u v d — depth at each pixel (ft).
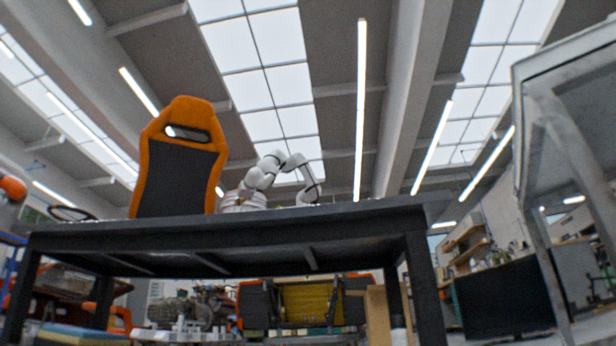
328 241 3.493
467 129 21.937
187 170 5.400
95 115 11.946
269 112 19.789
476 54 15.520
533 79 1.612
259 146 23.167
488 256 12.893
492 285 7.226
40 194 21.371
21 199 5.849
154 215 5.035
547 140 2.277
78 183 25.773
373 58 15.507
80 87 10.551
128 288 9.342
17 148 19.360
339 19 13.401
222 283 29.614
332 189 27.054
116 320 28.145
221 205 5.701
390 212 3.461
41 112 17.650
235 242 3.650
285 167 5.159
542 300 5.870
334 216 3.479
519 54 15.266
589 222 19.325
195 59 15.078
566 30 12.912
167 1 11.994
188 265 5.668
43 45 8.561
